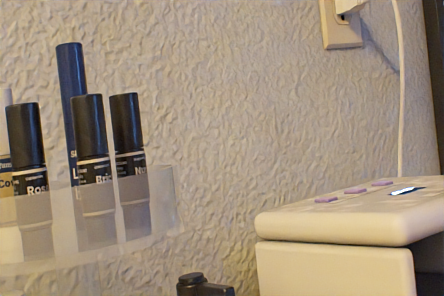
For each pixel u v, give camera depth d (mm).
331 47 767
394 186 620
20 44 532
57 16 554
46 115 543
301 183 726
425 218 481
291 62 727
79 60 444
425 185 592
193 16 645
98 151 371
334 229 512
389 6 846
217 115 657
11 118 360
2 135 403
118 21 591
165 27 623
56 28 553
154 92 611
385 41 836
